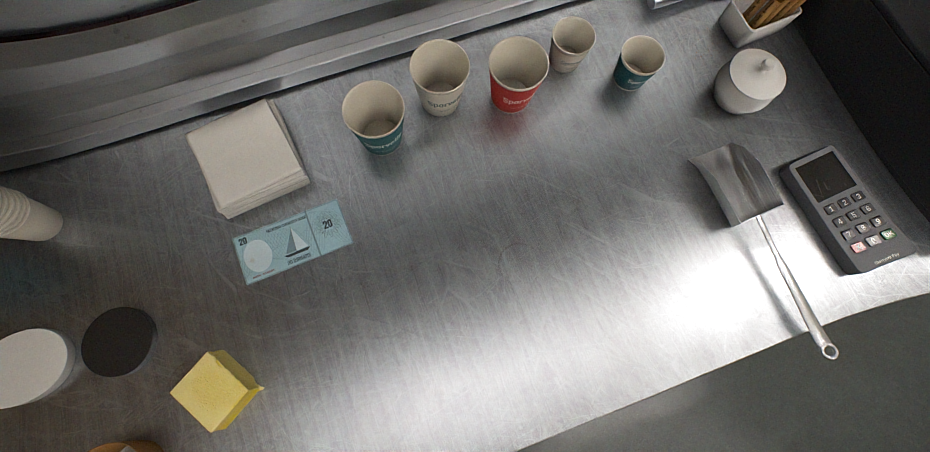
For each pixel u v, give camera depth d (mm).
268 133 691
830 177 715
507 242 704
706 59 788
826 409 1560
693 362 668
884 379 1589
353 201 715
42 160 707
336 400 646
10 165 699
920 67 674
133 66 623
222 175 676
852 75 745
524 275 693
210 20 599
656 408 1548
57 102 646
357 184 721
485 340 669
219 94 709
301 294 679
